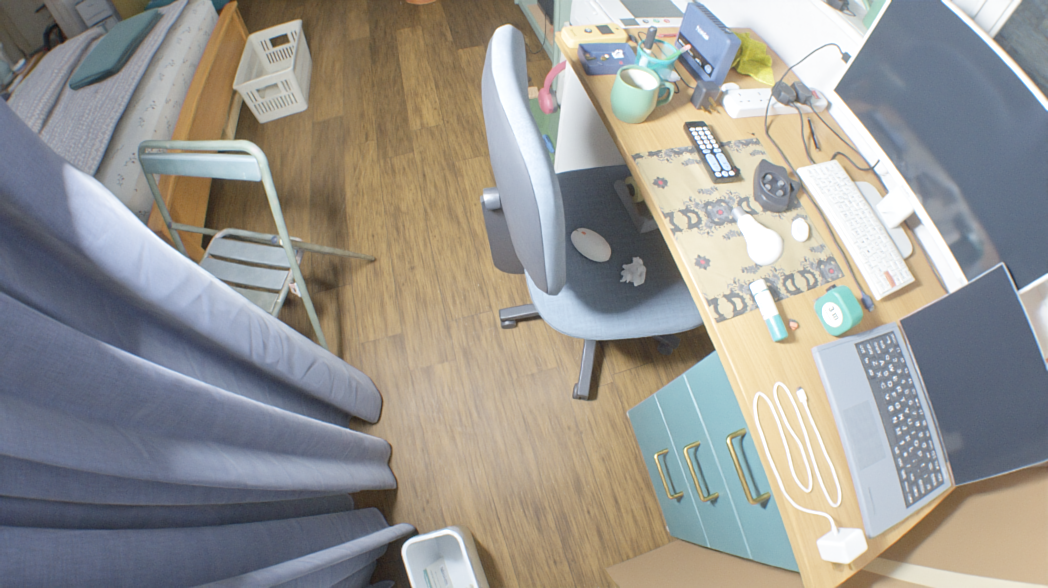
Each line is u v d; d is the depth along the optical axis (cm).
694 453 79.6
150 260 38.5
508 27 58.2
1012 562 31.1
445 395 125.1
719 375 64.8
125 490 30.1
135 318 42.0
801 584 59.6
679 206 68.6
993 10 47.8
